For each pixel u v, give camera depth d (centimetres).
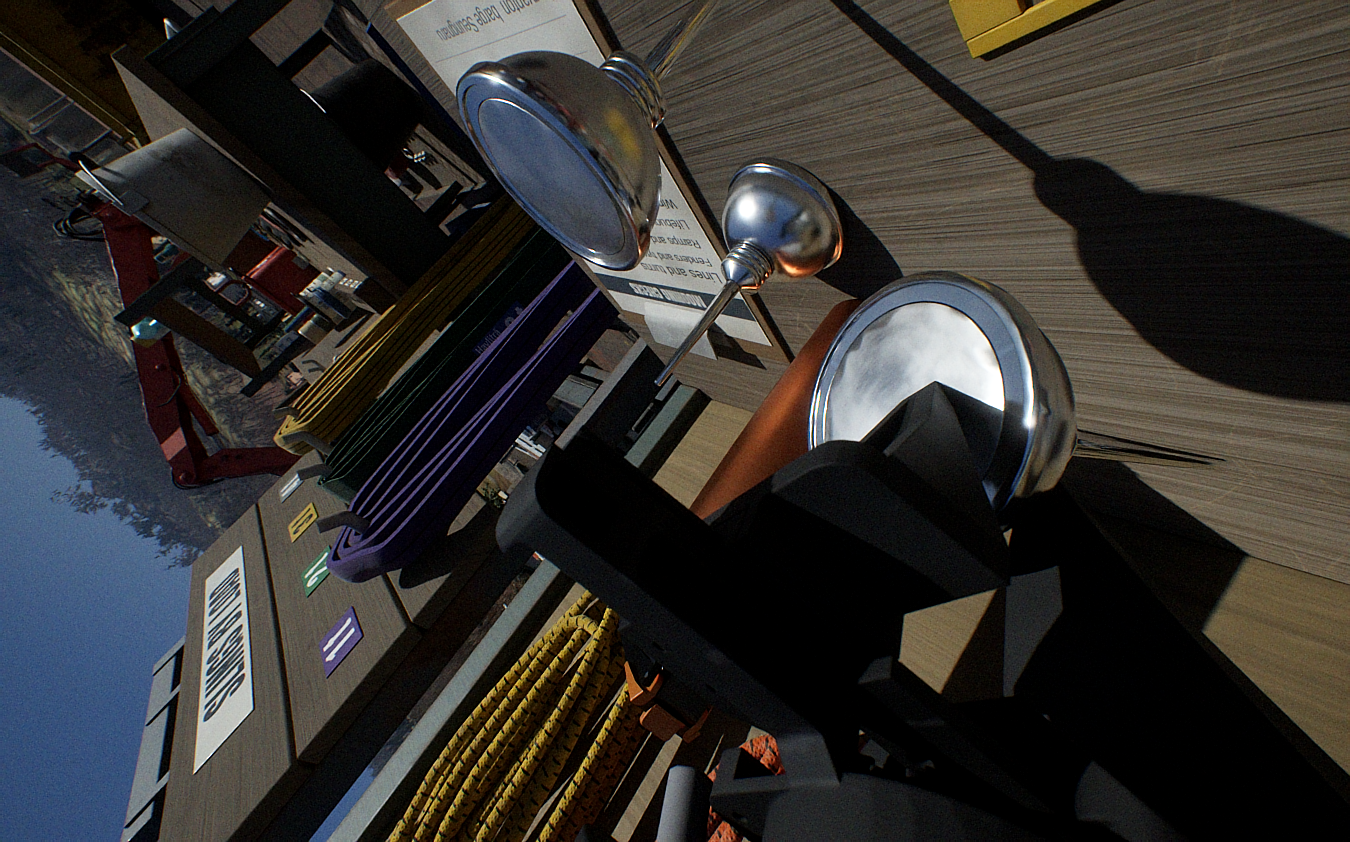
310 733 66.3
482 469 70.3
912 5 22.6
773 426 34.6
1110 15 19.8
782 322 46.0
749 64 28.9
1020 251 27.9
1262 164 20.7
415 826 51.0
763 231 32.5
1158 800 11.3
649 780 47.4
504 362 82.8
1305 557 34.0
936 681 40.1
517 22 37.0
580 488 9.2
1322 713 31.7
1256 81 19.3
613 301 66.2
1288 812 10.2
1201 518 35.8
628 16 31.5
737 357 56.8
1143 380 29.9
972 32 21.9
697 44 30.0
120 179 120.0
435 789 53.2
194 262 230.0
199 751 76.9
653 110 21.4
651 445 70.0
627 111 19.0
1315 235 21.6
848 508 8.8
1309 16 17.9
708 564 9.3
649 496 9.4
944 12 22.2
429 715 64.1
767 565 9.2
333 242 131.9
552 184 20.9
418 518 68.1
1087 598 13.8
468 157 234.4
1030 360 13.5
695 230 42.3
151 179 121.1
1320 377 25.4
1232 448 30.5
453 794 51.0
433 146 249.0
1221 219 22.5
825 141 29.5
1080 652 13.3
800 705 9.6
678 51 22.4
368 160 137.3
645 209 19.9
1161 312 26.5
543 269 94.5
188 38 117.2
